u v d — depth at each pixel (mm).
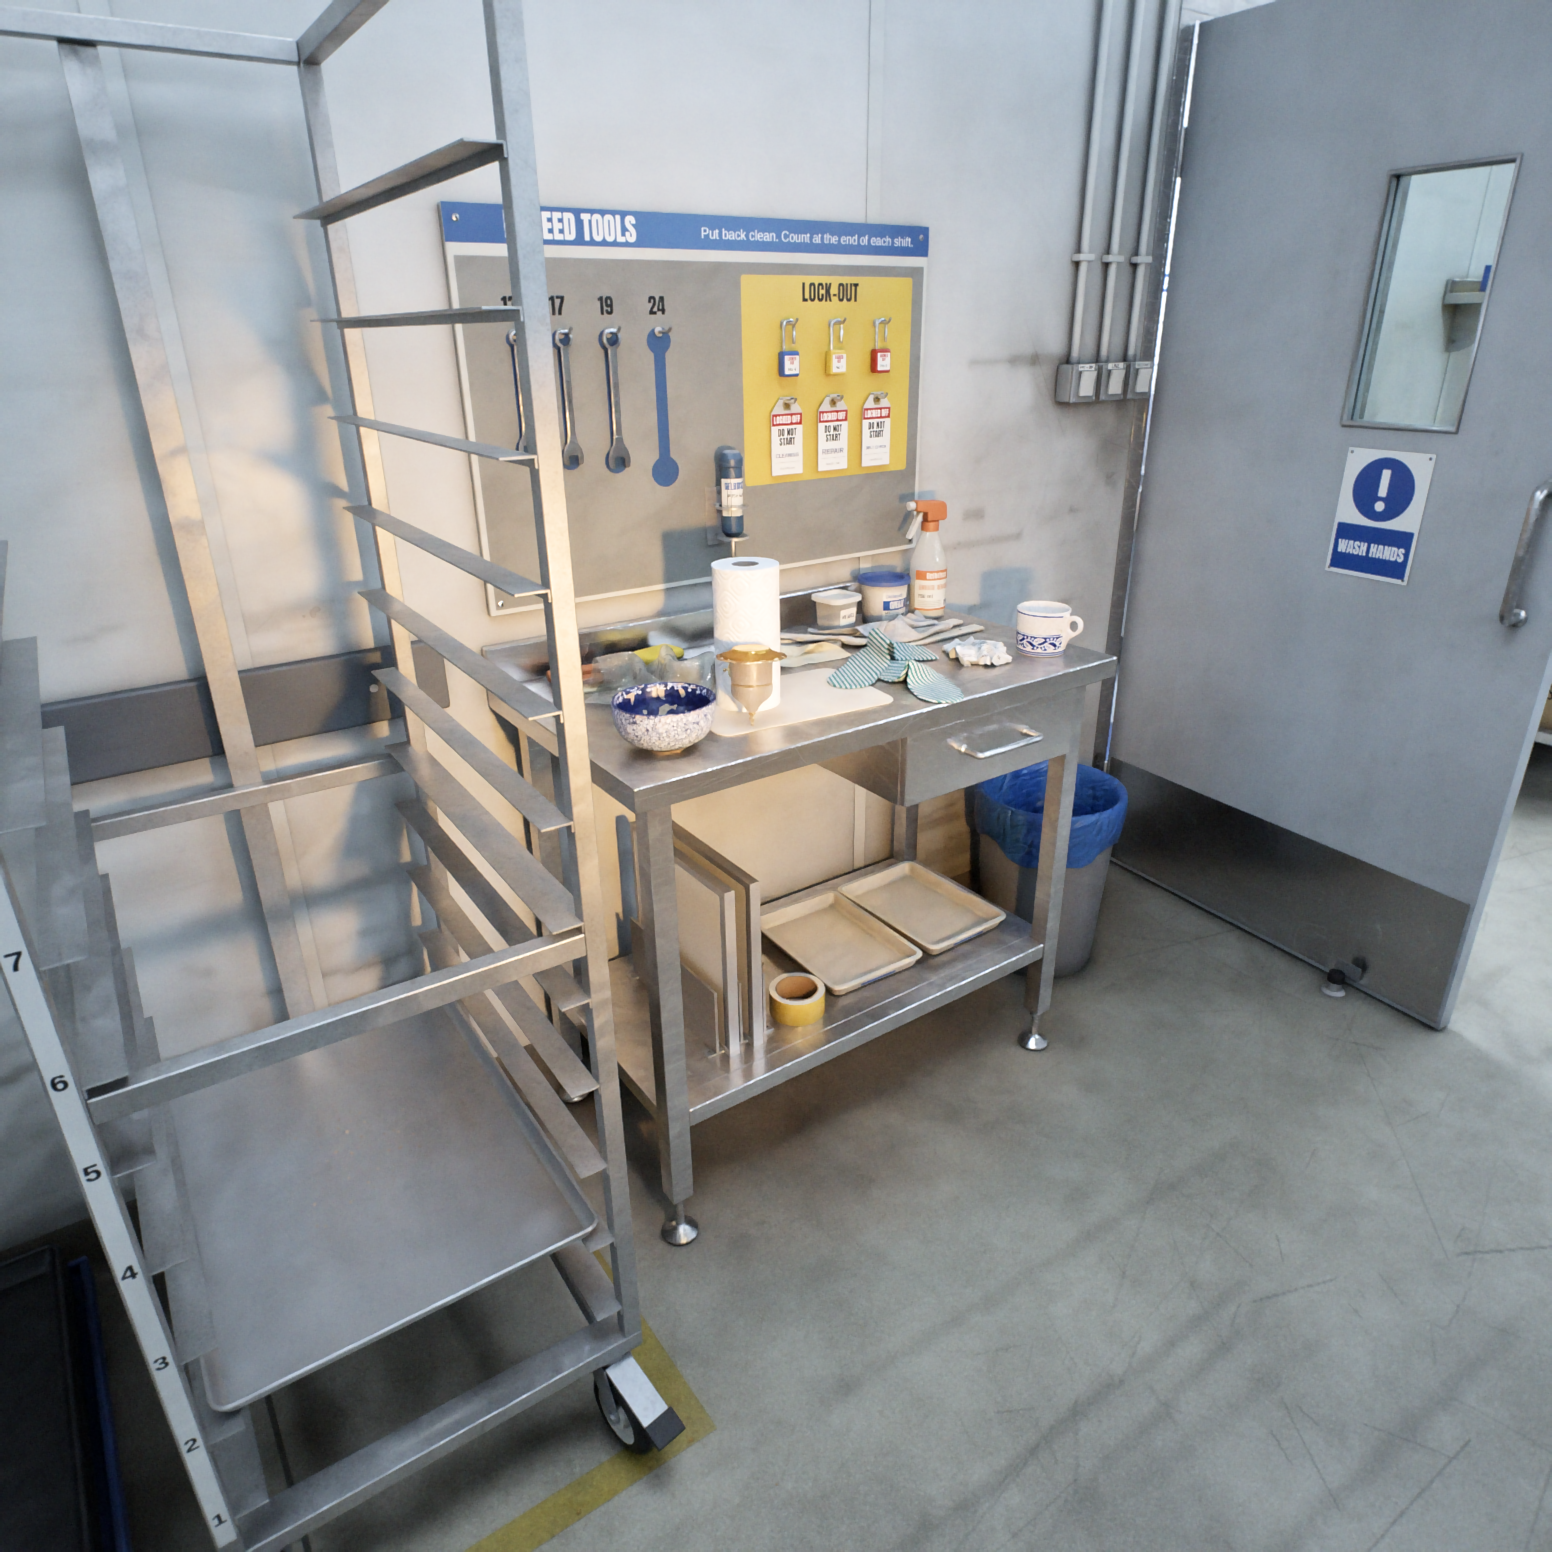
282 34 1341
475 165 897
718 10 1649
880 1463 1420
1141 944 2604
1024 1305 1648
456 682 1759
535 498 966
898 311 2014
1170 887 2829
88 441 1362
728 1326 1621
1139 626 2729
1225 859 2649
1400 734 2193
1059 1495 1377
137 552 1434
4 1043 1535
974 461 2277
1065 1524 1344
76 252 1293
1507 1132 1981
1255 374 2299
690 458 1859
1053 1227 1790
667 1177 1724
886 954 2090
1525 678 1963
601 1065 1215
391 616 1398
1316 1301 1645
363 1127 1516
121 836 1537
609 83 1591
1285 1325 1607
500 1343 1598
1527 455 1881
